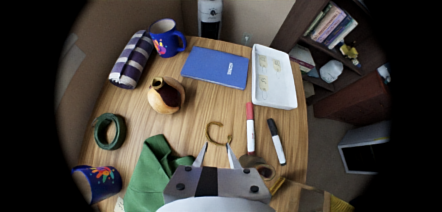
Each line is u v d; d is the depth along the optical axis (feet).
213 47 1.264
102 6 0.635
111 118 0.729
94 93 0.874
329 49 1.815
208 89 1.062
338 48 1.984
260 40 3.106
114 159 0.700
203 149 0.553
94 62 0.794
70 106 0.588
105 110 0.831
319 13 1.189
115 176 0.602
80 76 0.661
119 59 0.788
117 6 0.811
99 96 0.863
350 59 1.873
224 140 0.918
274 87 1.160
